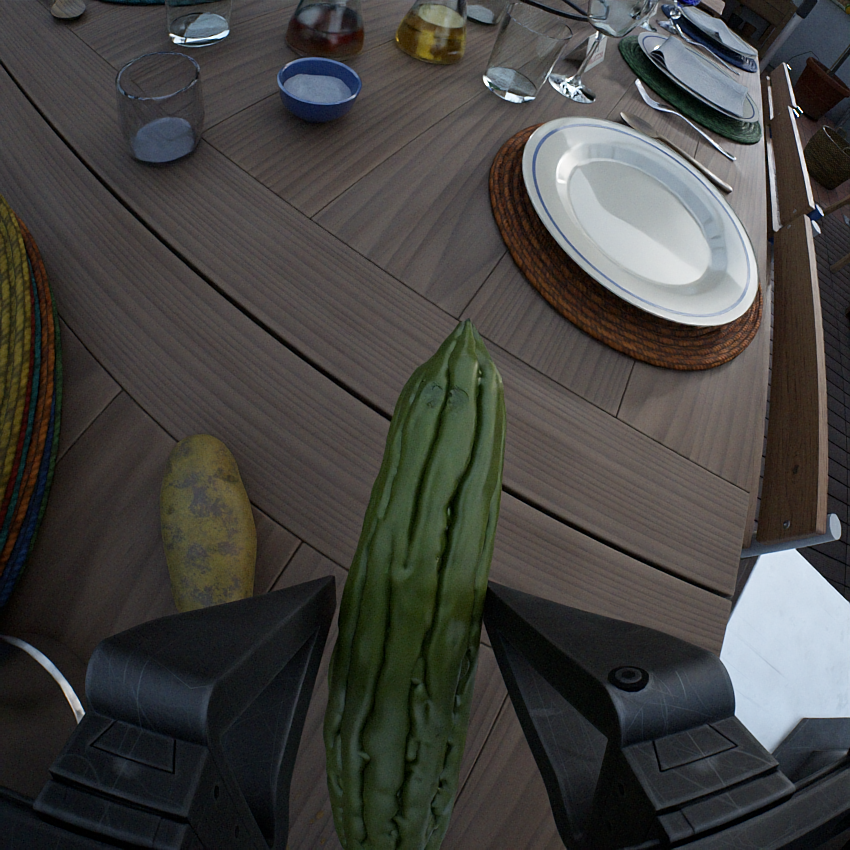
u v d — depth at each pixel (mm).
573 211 430
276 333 264
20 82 255
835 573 1168
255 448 218
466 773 153
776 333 512
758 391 409
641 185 509
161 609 146
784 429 401
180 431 203
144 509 170
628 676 54
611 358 363
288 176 338
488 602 106
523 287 370
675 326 408
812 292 505
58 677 80
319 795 119
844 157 2950
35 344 158
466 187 414
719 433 359
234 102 358
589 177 476
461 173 422
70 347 192
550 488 277
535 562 244
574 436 308
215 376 230
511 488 268
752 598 403
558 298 367
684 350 389
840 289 2284
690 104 761
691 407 365
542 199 400
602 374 350
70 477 156
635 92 707
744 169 706
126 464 178
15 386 131
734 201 619
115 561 147
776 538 322
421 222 367
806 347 453
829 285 2249
